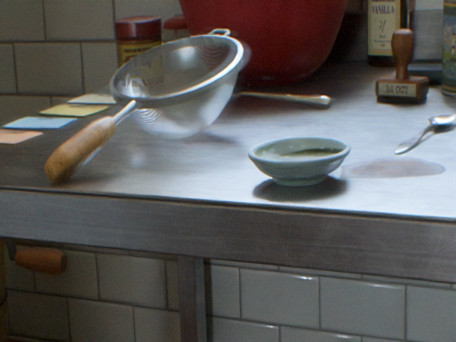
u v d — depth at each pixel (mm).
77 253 1886
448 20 1211
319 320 1694
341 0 1356
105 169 1010
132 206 922
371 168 943
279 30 1318
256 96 1256
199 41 1159
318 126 1127
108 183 958
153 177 967
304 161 870
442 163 942
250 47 1334
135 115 1129
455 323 1584
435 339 1606
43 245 1920
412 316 1614
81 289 1904
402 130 1080
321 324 1692
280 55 1340
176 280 1801
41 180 987
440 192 854
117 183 956
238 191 900
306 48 1348
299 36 1331
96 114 1284
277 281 1709
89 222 949
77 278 1901
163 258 1804
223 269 1751
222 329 1784
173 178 959
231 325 1774
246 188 908
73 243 964
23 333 1998
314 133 1096
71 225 960
